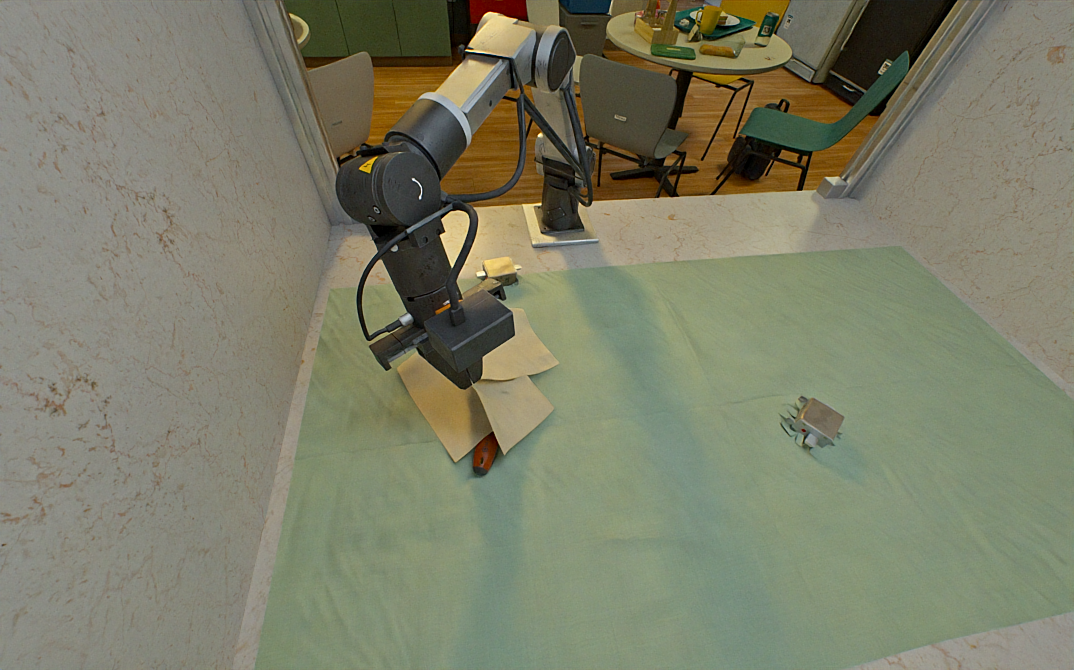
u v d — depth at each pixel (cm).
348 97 147.0
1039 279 66.9
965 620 43.6
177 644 32.0
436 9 318.6
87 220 27.8
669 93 147.5
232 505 40.5
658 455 53.5
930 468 54.4
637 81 150.0
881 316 72.1
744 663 40.3
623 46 187.6
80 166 27.7
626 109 161.2
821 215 91.5
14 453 22.1
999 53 69.1
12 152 23.5
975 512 51.0
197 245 39.1
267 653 38.8
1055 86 63.1
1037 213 66.4
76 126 27.7
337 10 307.9
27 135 24.4
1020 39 66.4
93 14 29.9
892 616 43.5
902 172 85.9
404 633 40.3
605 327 67.0
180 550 33.2
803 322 70.1
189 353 36.5
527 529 46.9
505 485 50.0
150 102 34.7
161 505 31.7
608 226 84.6
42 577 22.9
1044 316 66.8
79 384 26.1
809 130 205.7
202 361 38.1
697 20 217.8
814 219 90.3
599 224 84.9
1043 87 64.4
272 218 55.1
